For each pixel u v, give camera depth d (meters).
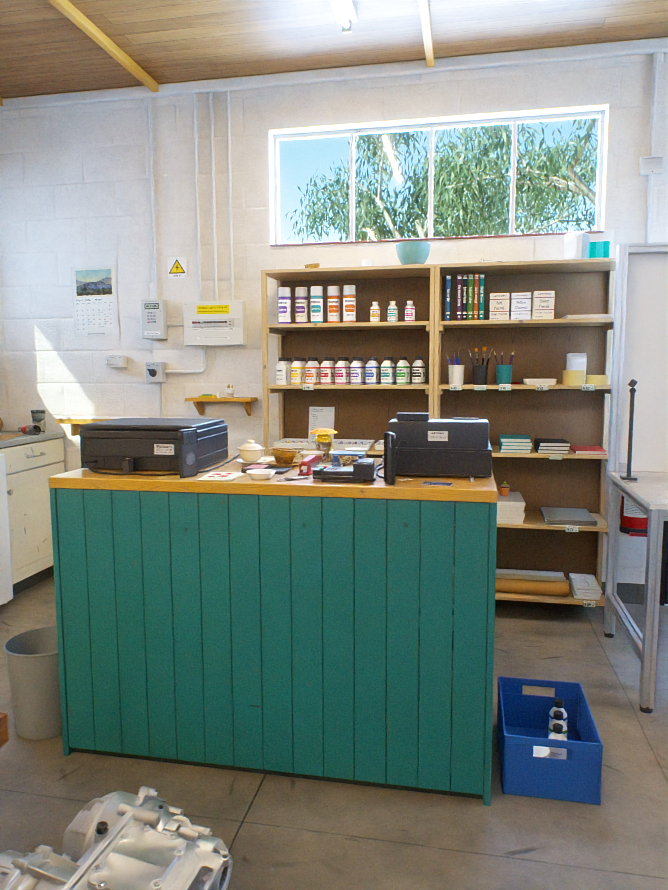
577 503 3.672
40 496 4.018
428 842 1.850
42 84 3.842
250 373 3.968
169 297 4.015
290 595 2.053
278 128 3.784
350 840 1.859
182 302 4.004
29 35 3.276
